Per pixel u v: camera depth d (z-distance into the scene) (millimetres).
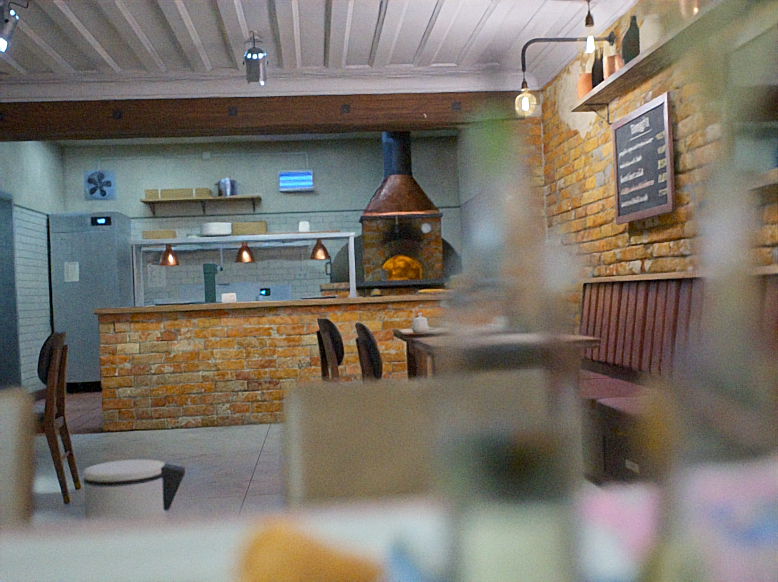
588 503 875
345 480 1262
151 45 5925
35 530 861
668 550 526
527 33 5939
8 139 6930
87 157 10646
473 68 6793
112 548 801
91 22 5395
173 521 869
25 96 6691
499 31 5948
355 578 621
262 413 6873
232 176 10793
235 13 5266
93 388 10413
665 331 4272
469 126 496
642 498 881
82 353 9815
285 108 6866
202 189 10417
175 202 10657
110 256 9847
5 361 8655
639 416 531
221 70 6577
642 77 4718
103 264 9840
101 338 6769
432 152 11007
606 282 5266
